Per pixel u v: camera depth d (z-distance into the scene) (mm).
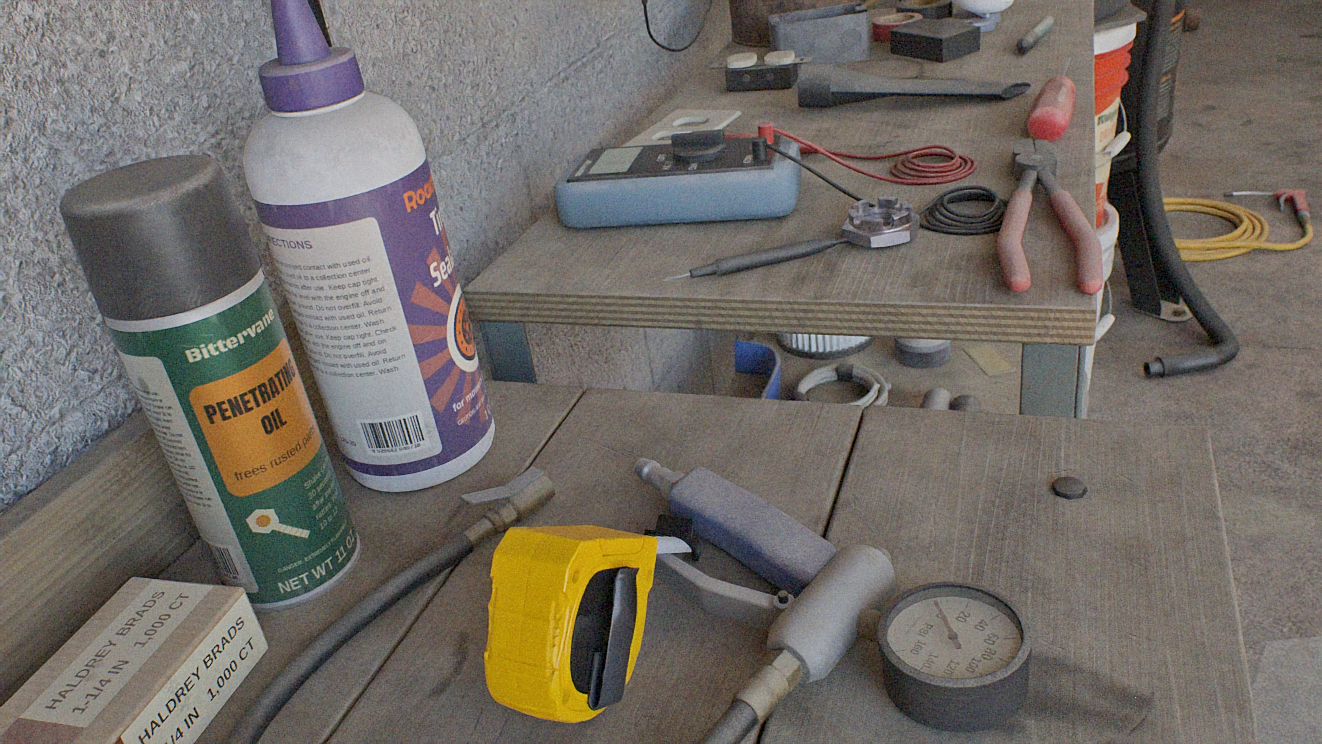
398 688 431
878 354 1321
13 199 478
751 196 742
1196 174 2972
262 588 477
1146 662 388
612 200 765
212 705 427
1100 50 1689
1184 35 4187
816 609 397
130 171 424
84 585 478
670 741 388
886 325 630
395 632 460
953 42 1048
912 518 478
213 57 585
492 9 863
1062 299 595
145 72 543
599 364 1106
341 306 495
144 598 446
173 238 399
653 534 481
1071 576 432
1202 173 2972
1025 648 364
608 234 777
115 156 528
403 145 484
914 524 474
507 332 737
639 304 682
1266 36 4022
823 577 413
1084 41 1048
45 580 459
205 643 422
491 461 568
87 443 522
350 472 562
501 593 367
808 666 387
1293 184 2824
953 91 919
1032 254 650
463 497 491
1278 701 1403
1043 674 390
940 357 1273
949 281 634
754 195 741
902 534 470
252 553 467
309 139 463
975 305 605
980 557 450
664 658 424
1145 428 513
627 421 585
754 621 421
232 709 433
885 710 386
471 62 837
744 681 408
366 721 417
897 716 383
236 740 403
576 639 368
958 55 1058
